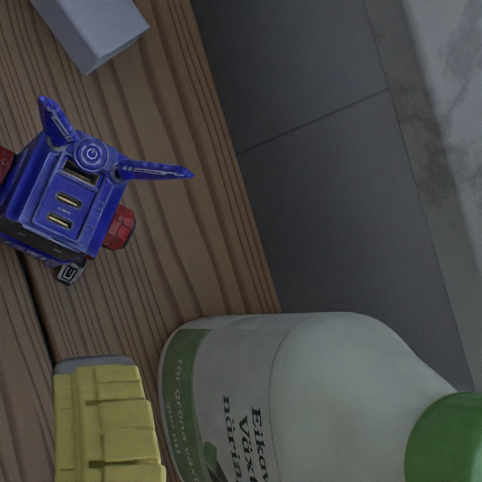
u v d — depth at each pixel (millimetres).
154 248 401
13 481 371
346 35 411
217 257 412
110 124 398
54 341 382
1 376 373
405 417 249
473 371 328
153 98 407
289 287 531
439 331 411
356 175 436
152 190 403
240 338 324
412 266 415
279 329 302
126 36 375
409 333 433
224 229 414
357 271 459
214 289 410
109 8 373
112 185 308
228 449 325
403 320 434
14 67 384
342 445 263
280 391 285
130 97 403
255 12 478
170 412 377
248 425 305
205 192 412
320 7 424
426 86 308
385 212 423
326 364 275
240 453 315
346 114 429
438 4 309
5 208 302
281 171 501
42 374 379
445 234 320
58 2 367
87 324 387
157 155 405
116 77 401
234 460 321
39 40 389
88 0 370
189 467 369
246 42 496
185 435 365
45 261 346
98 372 217
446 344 409
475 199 309
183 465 376
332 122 442
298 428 278
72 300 386
